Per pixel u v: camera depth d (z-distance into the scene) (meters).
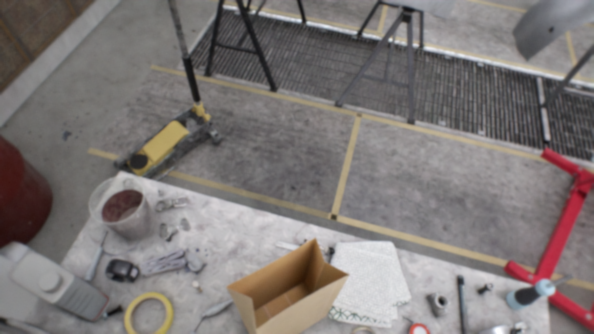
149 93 2.354
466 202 1.986
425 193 2.009
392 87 2.558
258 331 0.527
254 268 0.840
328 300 0.643
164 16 2.811
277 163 2.086
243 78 2.557
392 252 0.854
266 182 2.014
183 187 1.980
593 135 2.290
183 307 0.787
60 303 0.635
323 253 0.828
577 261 1.816
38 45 2.304
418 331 0.762
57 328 0.753
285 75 2.588
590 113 2.417
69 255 0.841
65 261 0.832
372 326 0.779
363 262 0.833
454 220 1.923
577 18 1.664
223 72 2.584
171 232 0.870
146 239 0.869
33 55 2.274
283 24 2.868
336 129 2.239
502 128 2.293
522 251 1.837
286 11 2.893
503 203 1.989
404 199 1.983
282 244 0.869
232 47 2.192
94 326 0.759
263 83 2.536
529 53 1.911
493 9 3.021
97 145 2.114
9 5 2.043
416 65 2.602
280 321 0.566
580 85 2.550
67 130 2.168
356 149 2.159
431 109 2.455
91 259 0.837
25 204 1.681
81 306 0.694
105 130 2.177
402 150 2.167
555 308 1.685
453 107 2.386
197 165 2.060
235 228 0.893
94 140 2.134
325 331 0.770
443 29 2.837
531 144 2.230
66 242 1.785
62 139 2.131
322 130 2.230
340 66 2.659
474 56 2.670
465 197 2.003
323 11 2.909
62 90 2.348
